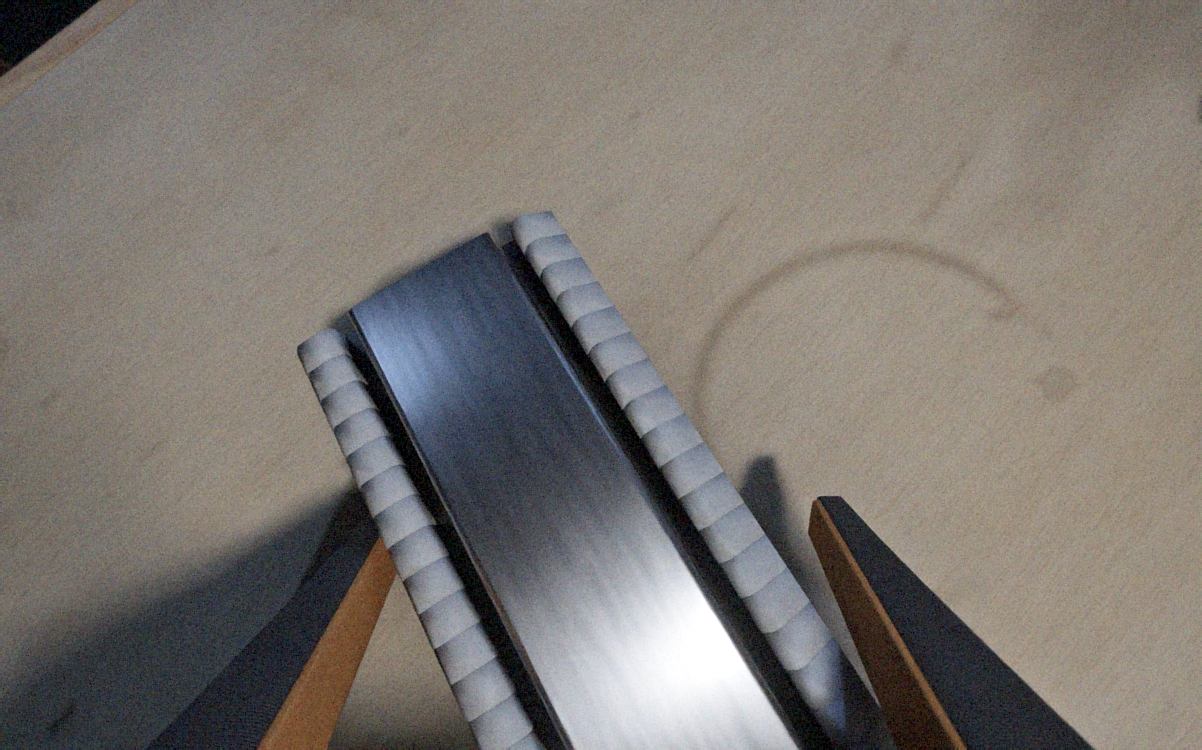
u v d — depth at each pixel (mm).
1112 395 117
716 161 139
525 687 82
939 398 120
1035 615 108
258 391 134
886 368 123
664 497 87
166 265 145
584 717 74
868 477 117
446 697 113
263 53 161
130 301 143
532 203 141
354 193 146
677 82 146
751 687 73
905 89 140
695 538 85
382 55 157
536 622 78
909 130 137
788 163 138
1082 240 126
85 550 127
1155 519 111
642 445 89
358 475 87
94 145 157
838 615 111
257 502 127
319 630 74
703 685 74
